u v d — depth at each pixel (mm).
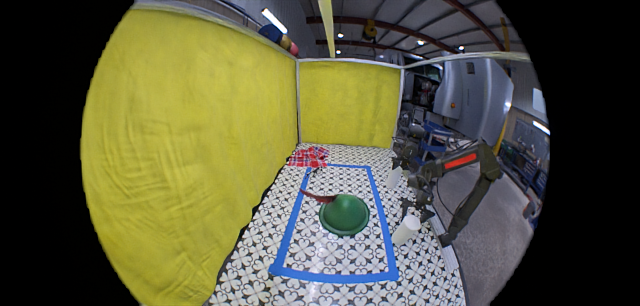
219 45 252
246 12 1119
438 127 1631
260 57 496
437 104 1784
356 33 6165
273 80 646
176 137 197
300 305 200
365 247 386
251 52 412
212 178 325
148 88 93
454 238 228
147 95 96
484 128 982
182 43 135
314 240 431
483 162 164
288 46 2088
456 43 2712
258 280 263
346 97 1058
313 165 909
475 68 758
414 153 470
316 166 895
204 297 124
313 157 970
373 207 566
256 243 398
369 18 4048
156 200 128
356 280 273
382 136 1136
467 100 1231
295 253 378
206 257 227
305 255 372
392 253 339
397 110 991
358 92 1010
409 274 240
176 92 176
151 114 116
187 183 225
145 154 111
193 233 212
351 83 990
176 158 196
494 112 741
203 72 230
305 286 264
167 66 125
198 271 169
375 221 492
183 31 117
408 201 397
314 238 439
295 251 386
